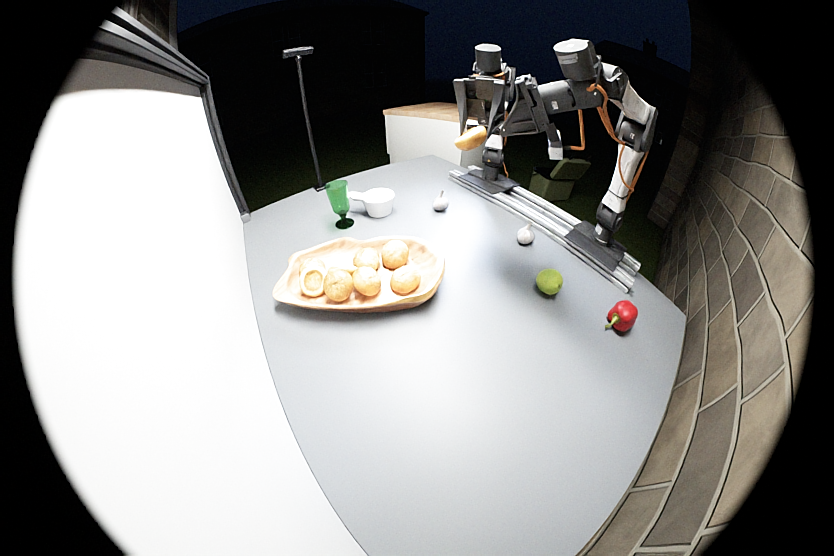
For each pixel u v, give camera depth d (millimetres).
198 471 93
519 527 221
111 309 80
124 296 101
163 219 203
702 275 571
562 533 191
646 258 1738
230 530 72
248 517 102
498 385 414
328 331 504
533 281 598
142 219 150
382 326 514
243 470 151
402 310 544
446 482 296
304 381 420
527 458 310
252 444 202
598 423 328
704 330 389
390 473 308
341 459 321
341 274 511
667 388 332
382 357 463
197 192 369
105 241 83
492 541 210
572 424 339
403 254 598
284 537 116
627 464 248
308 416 372
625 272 561
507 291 577
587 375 405
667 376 354
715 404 175
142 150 147
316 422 365
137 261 131
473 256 669
